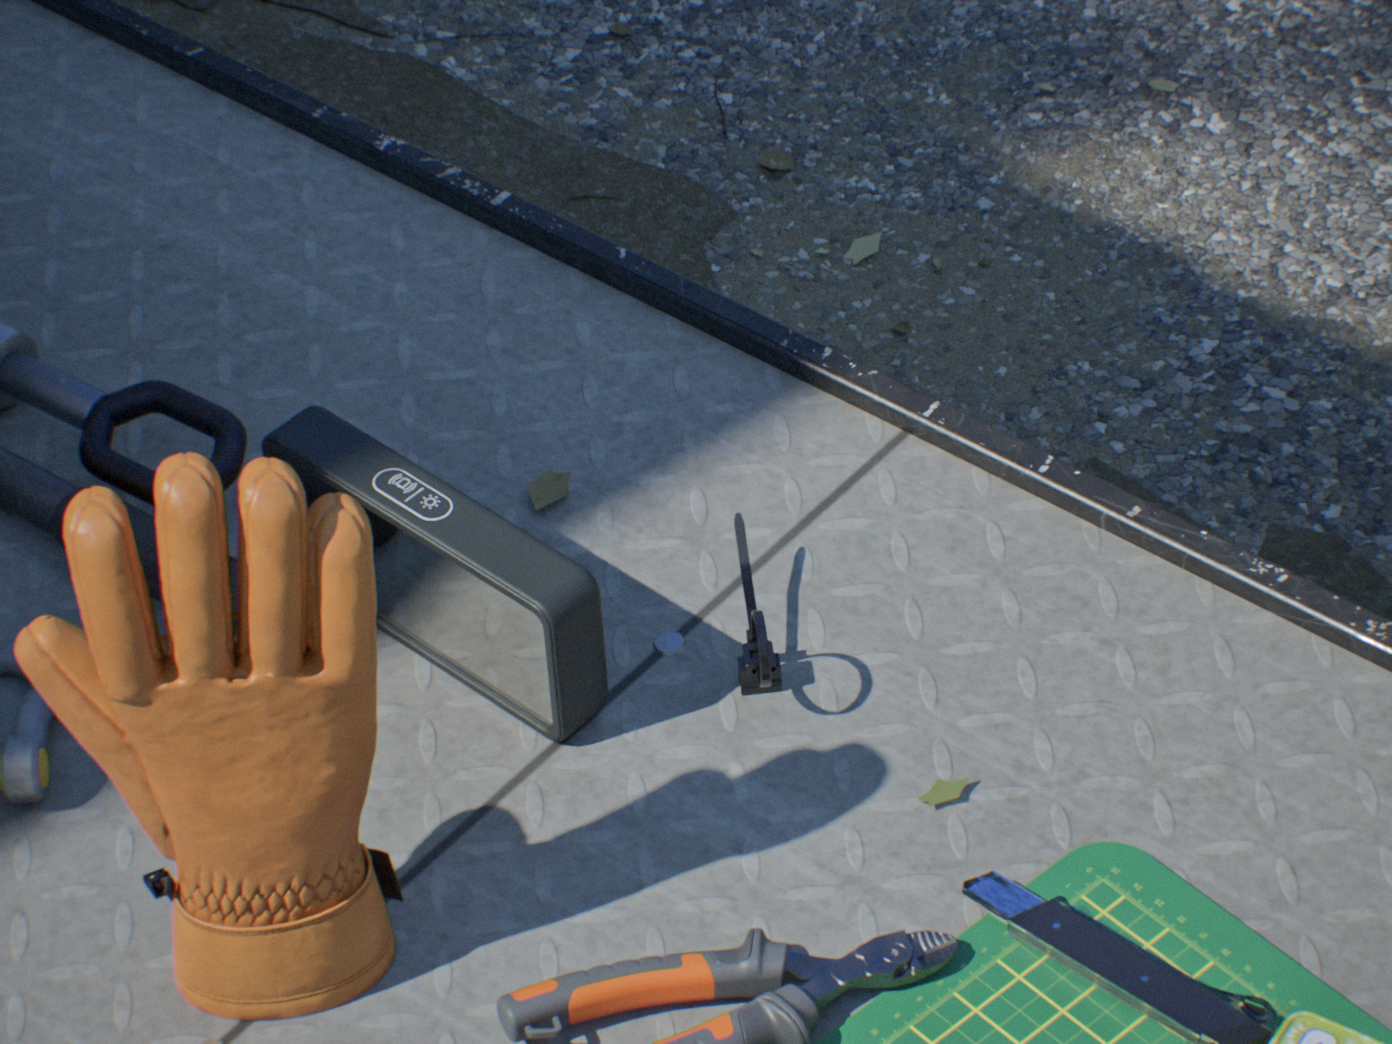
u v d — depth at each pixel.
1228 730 1.652
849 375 1.820
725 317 1.856
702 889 1.597
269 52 3.740
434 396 1.840
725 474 1.789
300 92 2.010
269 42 3.753
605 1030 1.543
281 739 1.463
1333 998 1.535
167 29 2.058
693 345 1.860
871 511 1.766
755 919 1.584
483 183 1.944
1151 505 1.743
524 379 1.847
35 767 1.629
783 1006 1.518
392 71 3.707
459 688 1.692
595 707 1.661
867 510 1.767
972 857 1.604
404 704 1.686
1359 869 1.589
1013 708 1.668
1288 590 1.698
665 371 1.847
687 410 1.825
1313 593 1.696
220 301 1.902
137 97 2.034
